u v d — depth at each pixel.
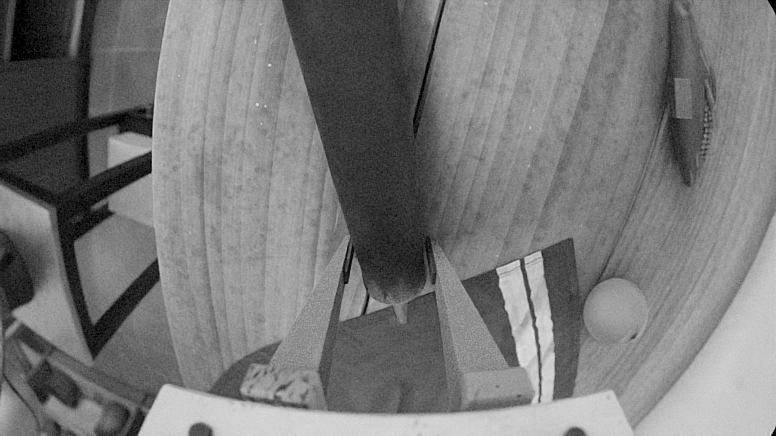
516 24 0.140
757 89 0.141
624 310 0.168
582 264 0.200
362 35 0.107
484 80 0.152
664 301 0.225
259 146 0.162
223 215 0.177
